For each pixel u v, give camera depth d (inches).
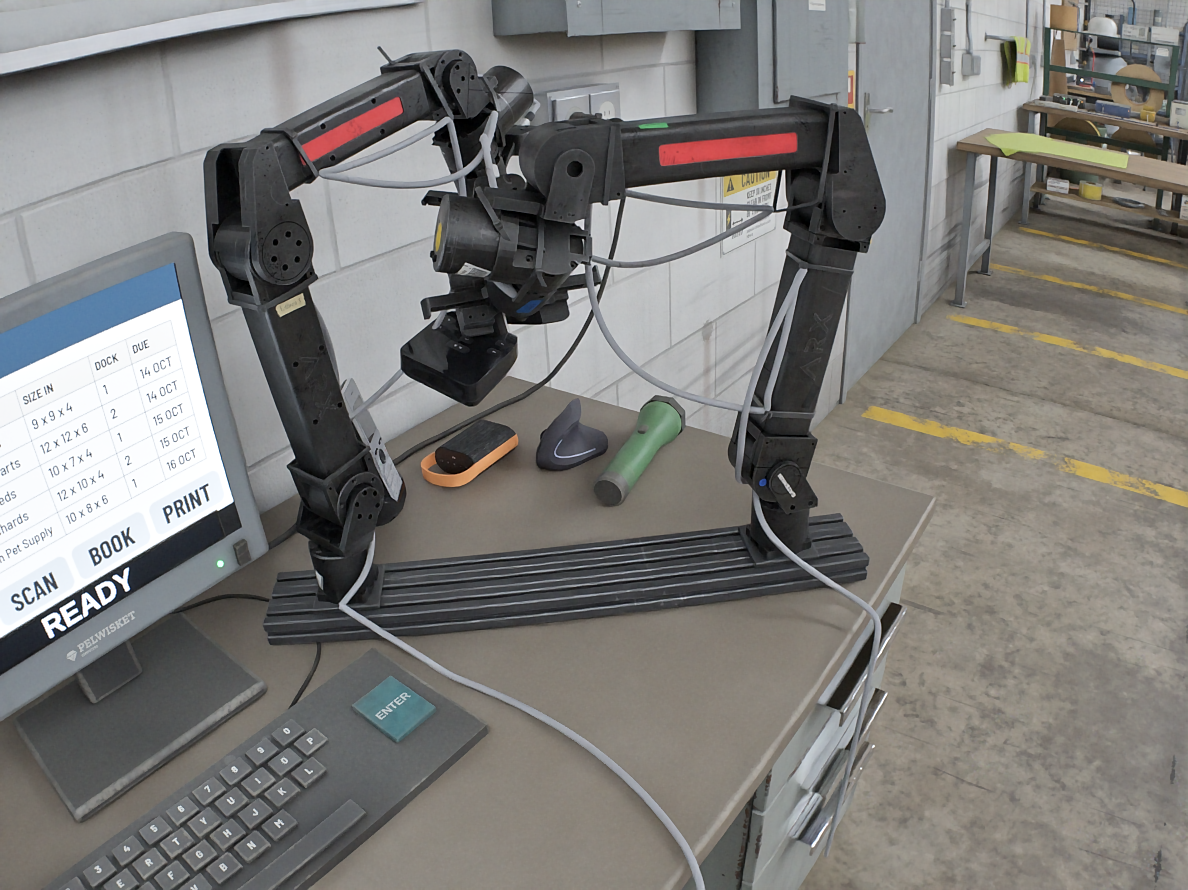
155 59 29.86
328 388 28.68
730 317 79.63
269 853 22.51
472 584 33.36
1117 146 203.65
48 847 22.26
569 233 25.77
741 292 80.29
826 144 25.42
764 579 33.22
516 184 28.82
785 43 62.42
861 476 41.65
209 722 27.43
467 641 32.32
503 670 30.81
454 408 50.81
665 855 23.21
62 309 21.81
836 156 25.86
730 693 29.17
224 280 26.06
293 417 28.60
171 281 24.87
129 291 23.66
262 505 41.38
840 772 36.43
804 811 38.73
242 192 23.77
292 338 26.84
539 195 25.79
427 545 38.22
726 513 39.43
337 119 25.86
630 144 24.37
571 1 41.81
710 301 75.53
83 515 23.98
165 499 26.63
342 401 29.40
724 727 27.74
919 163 123.08
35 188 27.24
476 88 30.07
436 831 24.23
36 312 21.12
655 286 67.26
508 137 34.77
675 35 60.54
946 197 141.33
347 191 40.79
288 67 35.59
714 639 31.78
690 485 41.79
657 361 70.45
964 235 141.34
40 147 26.87
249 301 25.80
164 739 26.40
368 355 44.97
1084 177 259.40
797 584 33.59
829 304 28.88
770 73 62.23
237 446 28.84
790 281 29.27
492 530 39.11
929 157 125.85
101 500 24.47
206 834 22.67
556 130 23.85
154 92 30.39
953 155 140.37
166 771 25.88
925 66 116.72
